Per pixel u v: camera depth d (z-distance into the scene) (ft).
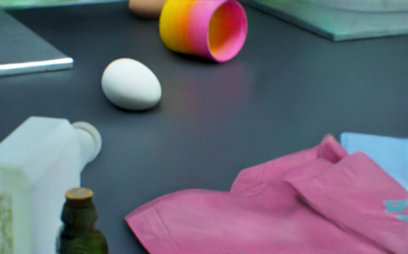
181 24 3.763
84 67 3.710
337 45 4.065
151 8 4.330
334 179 2.475
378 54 3.955
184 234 2.356
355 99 3.432
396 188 2.478
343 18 4.336
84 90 3.460
